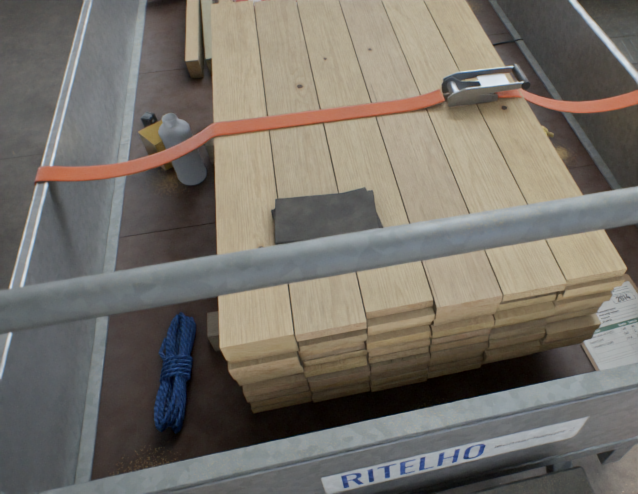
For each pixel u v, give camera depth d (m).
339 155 1.209
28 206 2.492
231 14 1.574
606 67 1.644
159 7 2.301
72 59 1.526
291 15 1.577
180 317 1.312
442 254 0.522
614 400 0.966
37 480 0.990
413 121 1.287
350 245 0.499
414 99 1.330
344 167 1.185
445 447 0.954
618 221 0.545
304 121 1.275
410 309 0.984
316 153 1.212
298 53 1.456
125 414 1.209
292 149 1.218
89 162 1.485
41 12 3.548
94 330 1.333
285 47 1.473
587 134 1.823
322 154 1.210
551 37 1.949
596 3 3.671
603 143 1.736
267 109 1.305
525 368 1.297
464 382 1.271
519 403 0.913
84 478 1.120
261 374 1.014
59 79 3.098
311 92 1.350
